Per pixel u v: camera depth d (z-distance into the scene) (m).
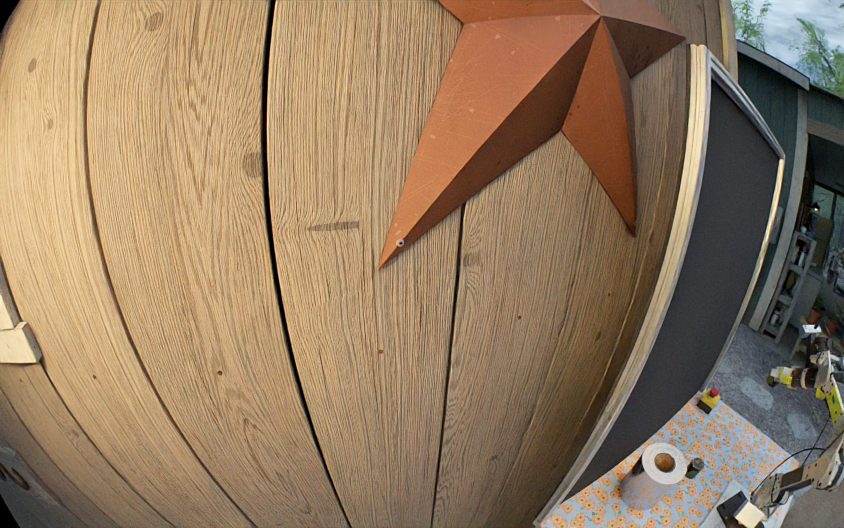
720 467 0.601
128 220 0.206
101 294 0.209
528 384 0.523
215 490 0.354
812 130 1.482
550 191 0.383
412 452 0.477
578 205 0.411
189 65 0.184
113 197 0.191
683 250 0.314
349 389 0.376
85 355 0.211
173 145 0.205
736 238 0.488
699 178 0.279
